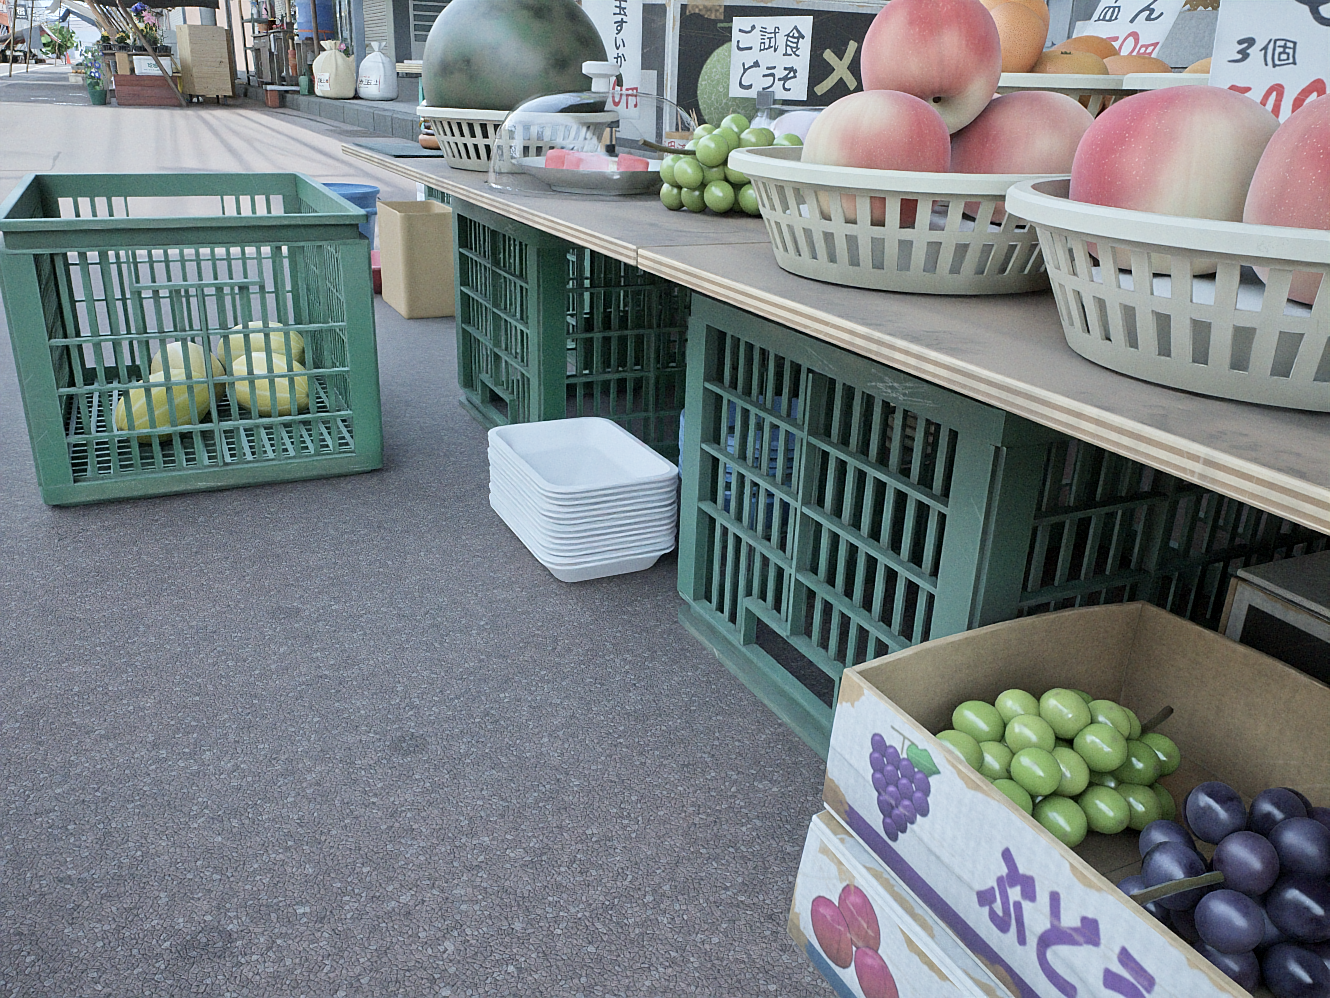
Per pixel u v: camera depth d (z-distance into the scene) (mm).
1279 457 308
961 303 512
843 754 561
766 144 794
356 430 1270
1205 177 394
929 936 502
